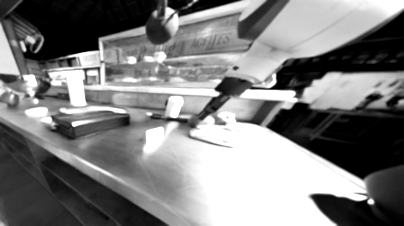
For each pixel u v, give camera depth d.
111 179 0.152
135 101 0.919
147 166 0.173
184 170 0.169
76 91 0.823
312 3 0.151
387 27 1.914
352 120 2.463
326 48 0.183
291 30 0.177
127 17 9.352
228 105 0.619
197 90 0.539
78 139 0.253
